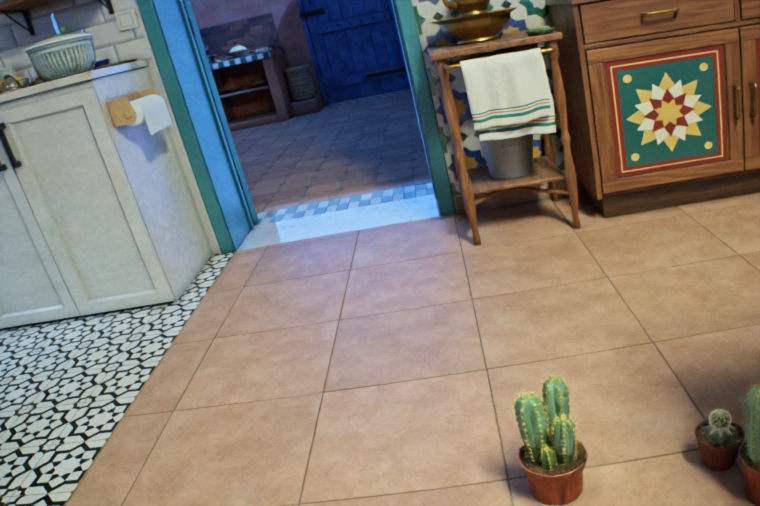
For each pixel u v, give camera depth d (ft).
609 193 7.406
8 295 7.829
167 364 6.234
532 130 6.861
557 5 7.106
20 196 7.205
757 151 7.014
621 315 5.421
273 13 22.315
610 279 6.101
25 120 6.844
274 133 19.571
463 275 6.880
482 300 6.233
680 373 4.474
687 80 6.741
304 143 16.720
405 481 4.021
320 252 8.460
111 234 7.418
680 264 6.085
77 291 7.713
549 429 3.579
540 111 6.647
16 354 7.193
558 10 7.136
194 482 4.394
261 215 10.796
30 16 7.936
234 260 8.852
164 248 7.739
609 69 6.734
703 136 6.993
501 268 6.852
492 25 6.908
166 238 7.849
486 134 6.874
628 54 6.637
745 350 4.549
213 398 5.455
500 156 7.480
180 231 8.306
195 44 9.097
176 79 8.204
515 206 8.673
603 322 5.377
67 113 6.817
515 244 7.404
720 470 3.510
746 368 4.347
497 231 7.914
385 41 22.658
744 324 4.873
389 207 9.762
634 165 7.171
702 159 7.106
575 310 5.673
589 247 6.910
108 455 4.897
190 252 8.497
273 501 4.065
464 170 7.228
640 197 7.499
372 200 10.309
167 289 7.651
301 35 22.619
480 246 7.560
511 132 6.842
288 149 16.348
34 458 5.028
